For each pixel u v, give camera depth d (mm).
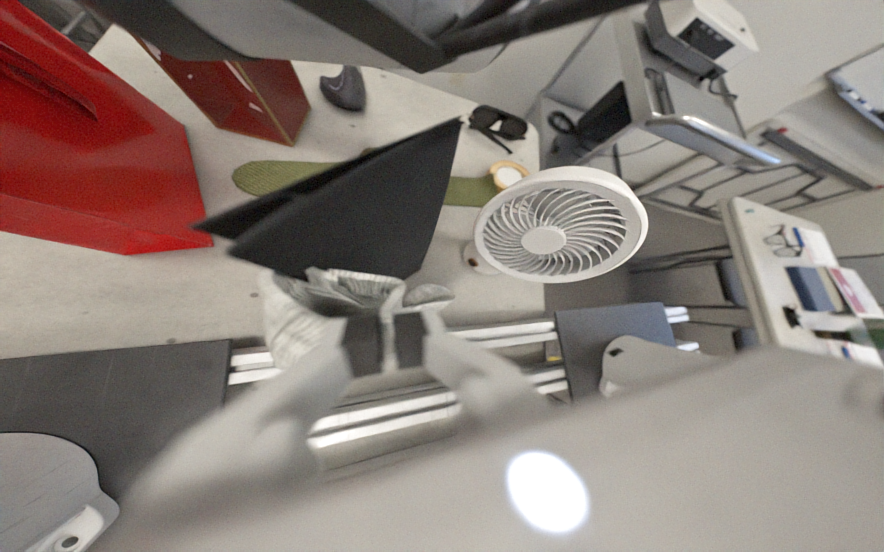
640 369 300
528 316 374
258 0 60
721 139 465
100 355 181
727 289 1142
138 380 185
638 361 308
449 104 439
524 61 927
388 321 66
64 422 167
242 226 60
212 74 232
